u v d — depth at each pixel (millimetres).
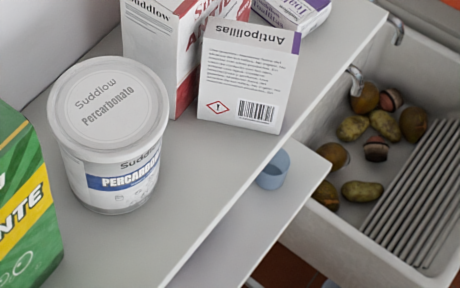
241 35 699
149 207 739
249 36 698
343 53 861
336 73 843
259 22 892
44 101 821
